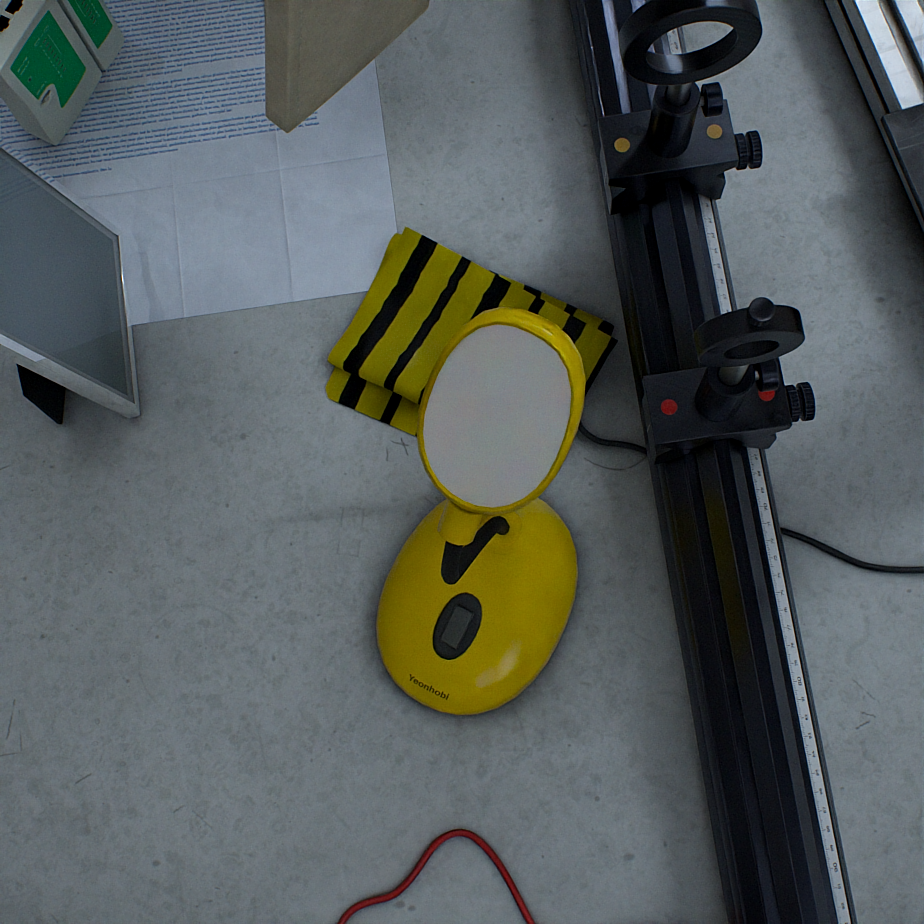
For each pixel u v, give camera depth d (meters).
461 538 0.551
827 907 0.665
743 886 0.689
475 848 0.753
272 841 0.759
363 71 0.875
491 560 0.736
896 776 0.750
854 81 0.855
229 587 0.796
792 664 0.710
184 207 0.858
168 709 0.781
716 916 0.737
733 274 0.828
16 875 0.762
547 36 0.874
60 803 0.771
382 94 0.870
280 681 0.781
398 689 0.776
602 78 0.804
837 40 0.863
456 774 0.763
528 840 0.752
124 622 0.794
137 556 0.804
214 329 0.837
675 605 0.742
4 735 0.782
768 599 0.703
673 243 0.742
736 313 0.579
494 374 0.506
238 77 0.878
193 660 0.787
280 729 0.774
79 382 0.751
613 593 0.784
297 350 0.830
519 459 0.519
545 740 0.765
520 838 0.753
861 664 0.766
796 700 0.703
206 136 0.869
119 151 0.870
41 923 0.755
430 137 0.861
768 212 0.836
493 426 0.516
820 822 0.688
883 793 0.749
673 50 0.801
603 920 0.740
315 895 0.751
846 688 0.763
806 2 0.870
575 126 0.858
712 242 0.772
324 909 0.749
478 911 0.744
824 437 0.800
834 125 0.848
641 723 0.765
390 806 0.761
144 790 0.770
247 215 0.854
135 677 0.786
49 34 0.805
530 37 0.875
